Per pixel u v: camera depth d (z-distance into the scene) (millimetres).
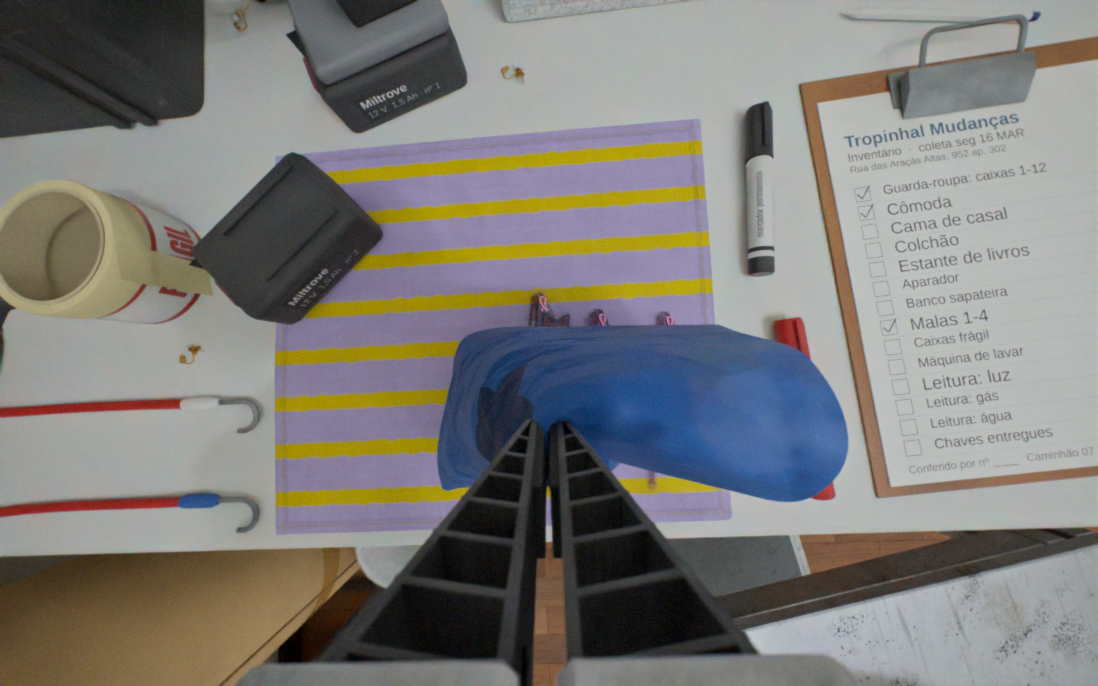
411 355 311
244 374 320
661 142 312
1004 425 277
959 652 310
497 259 313
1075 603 307
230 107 339
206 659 470
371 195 324
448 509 301
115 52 272
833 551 965
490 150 320
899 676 311
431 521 301
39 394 330
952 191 292
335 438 310
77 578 430
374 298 317
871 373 286
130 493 318
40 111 318
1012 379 279
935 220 291
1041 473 275
